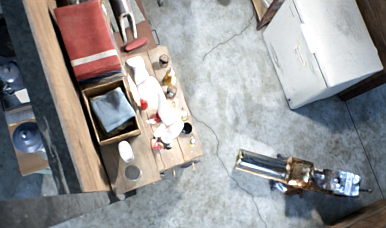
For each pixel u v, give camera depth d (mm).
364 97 3527
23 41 1001
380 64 2636
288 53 3007
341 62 2583
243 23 3435
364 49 2634
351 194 2754
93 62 1469
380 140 3479
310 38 2593
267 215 3164
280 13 2916
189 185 3090
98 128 1605
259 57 3404
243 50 3388
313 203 3256
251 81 3349
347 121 3452
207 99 3247
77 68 1452
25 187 2864
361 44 2637
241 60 3367
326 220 3250
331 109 3444
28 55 997
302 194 3227
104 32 1500
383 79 2813
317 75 2675
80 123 1334
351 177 2774
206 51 3322
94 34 1490
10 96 2097
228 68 3331
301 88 2986
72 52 1459
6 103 2135
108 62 1477
